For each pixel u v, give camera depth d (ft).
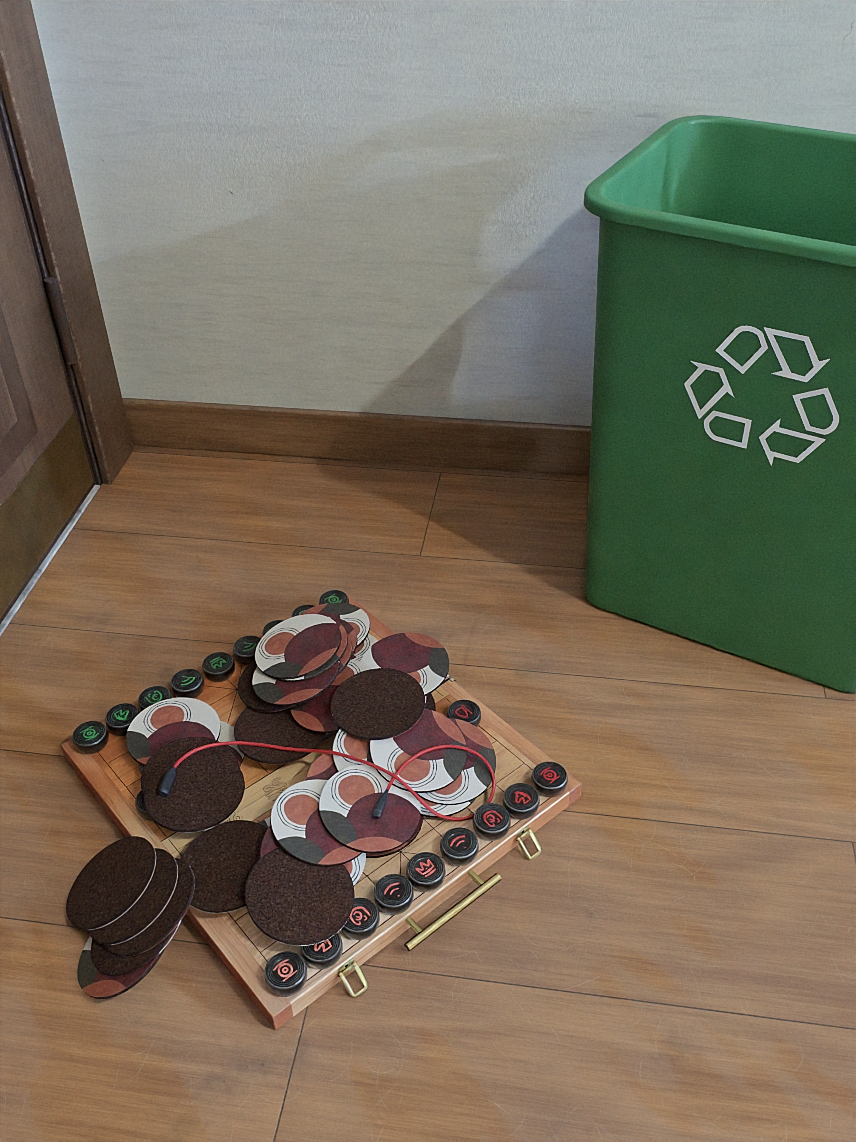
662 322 3.328
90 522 4.766
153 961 2.956
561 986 3.017
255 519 4.754
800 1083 2.793
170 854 3.206
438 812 3.356
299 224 4.435
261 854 3.148
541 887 3.266
